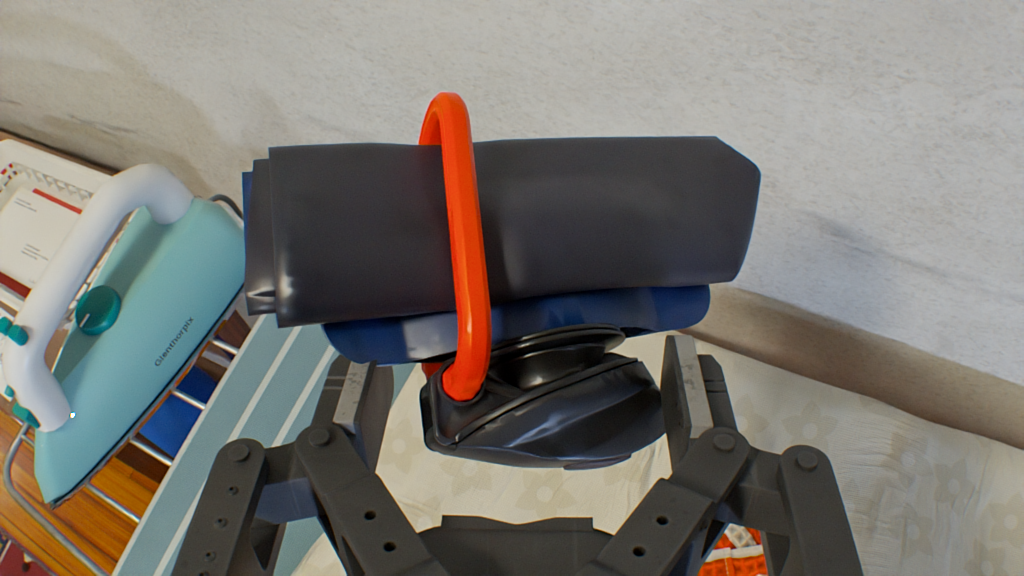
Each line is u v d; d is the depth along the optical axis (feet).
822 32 1.127
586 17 1.336
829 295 1.699
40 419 1.617
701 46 1.274
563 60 1.457
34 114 3.011
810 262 1.633
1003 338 1.511
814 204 1.474
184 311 1.862
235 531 0.489
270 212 0.616
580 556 0.474
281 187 0.619
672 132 1.494
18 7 2.213
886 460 1.545
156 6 1.879
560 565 0.468
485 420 0.625
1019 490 1.445
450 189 0.627
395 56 1.665
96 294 1.770
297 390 1.828
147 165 1.778
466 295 0.596
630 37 1.331
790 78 1.240
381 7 1.542
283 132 2.178
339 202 0.626
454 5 1.451
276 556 0.560
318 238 0.599
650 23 1.282
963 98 1.084
